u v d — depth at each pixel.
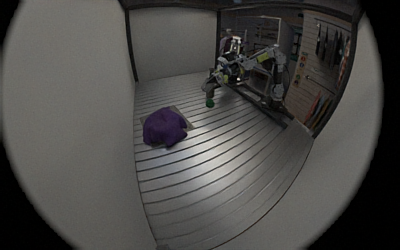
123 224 0.088
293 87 1.575
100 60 0.288
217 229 0.161
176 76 1.281
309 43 1.011
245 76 1.685
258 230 0.095
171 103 0.815
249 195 0.260
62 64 0.101
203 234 0.148
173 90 0.988
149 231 0.139
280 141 0.454
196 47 1.223
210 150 0.475
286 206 0.119
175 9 0.912
